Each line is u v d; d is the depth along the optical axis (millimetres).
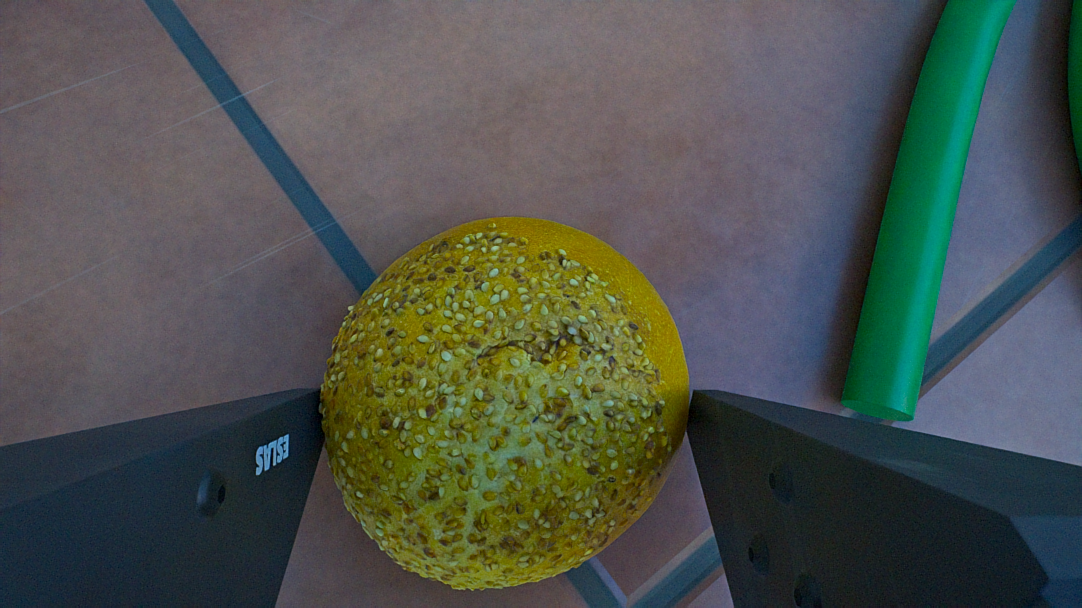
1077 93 172
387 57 168
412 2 172
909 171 159
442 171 163
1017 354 164
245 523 98
